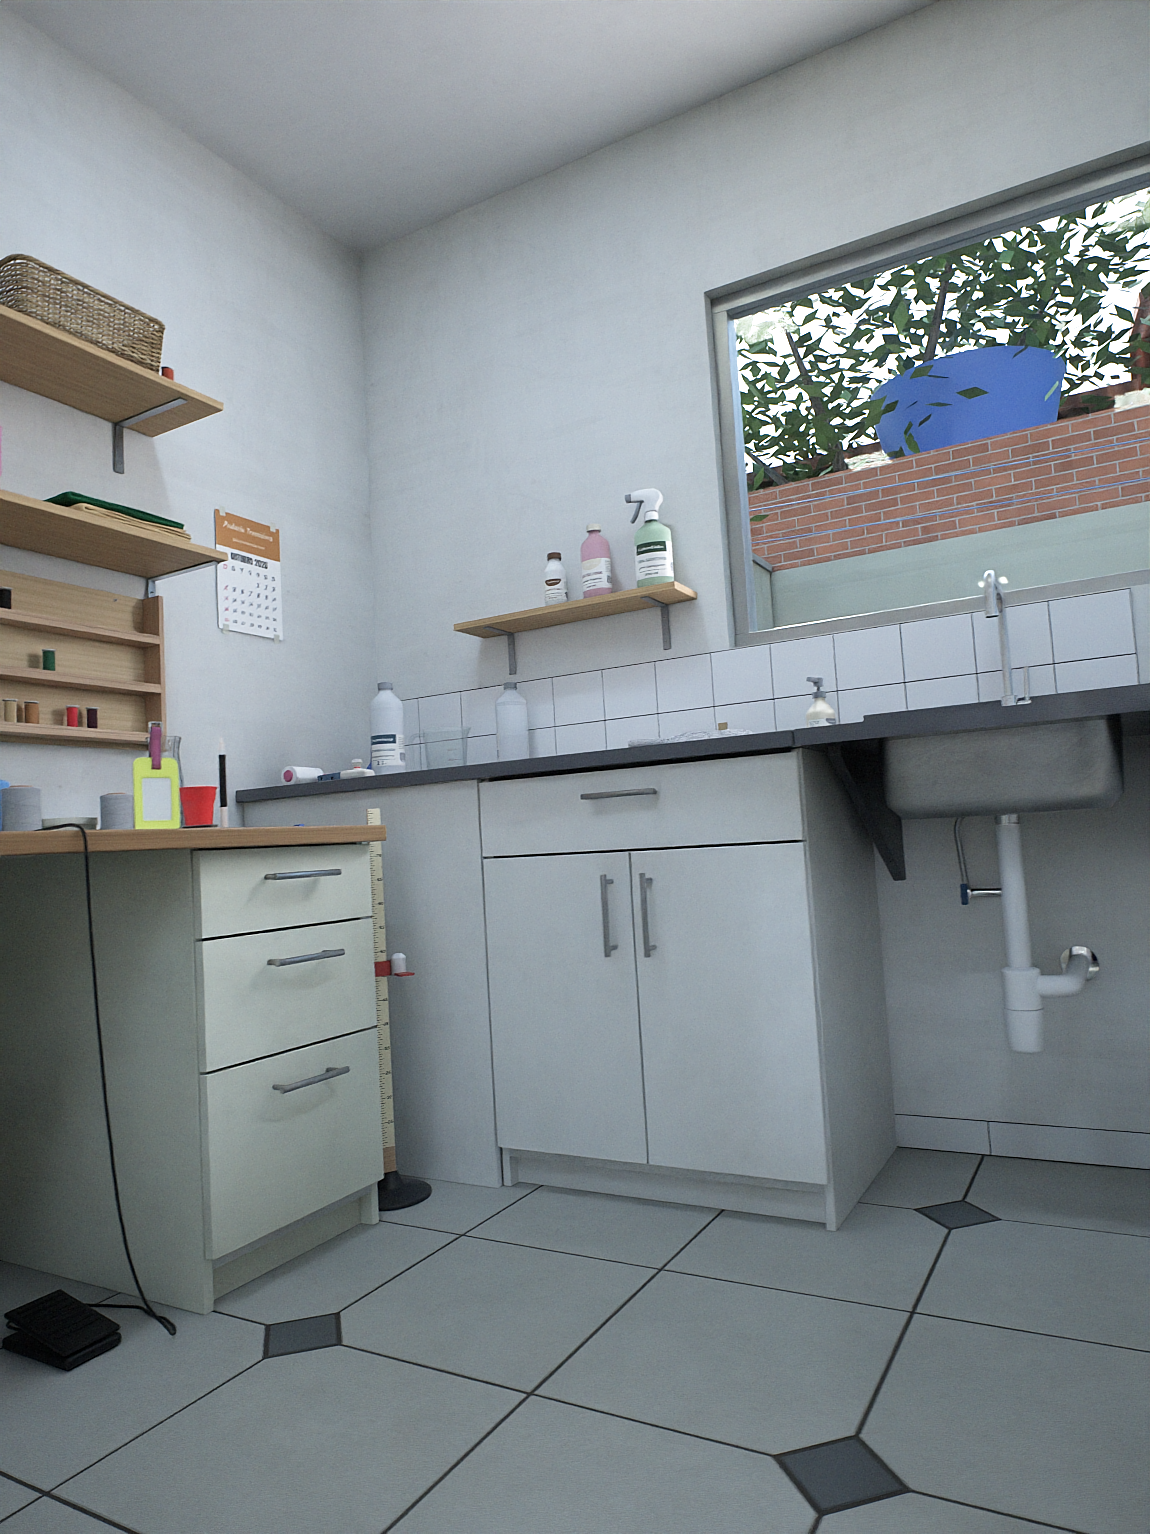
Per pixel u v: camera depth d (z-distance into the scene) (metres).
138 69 2.268
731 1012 1.817
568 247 2.665
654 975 1.895
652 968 1.898
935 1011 2.140
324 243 2.900
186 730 2.330
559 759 1.985
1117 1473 1.047
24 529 1.896
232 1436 1.213
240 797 2.425
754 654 2.360
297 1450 1.177
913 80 2.229
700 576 2.444
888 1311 1.433
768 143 2.395
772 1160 1.770
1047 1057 2.030
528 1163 2.076
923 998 2.153
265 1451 1.178
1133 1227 1.669
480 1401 1.261
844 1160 1.808
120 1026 1.667
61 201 2.158
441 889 2.149
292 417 2.725
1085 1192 1.838
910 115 2.230
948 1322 1.391
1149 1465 1.056
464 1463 1.134
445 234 2.873
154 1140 1.616
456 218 2.855
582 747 2.582
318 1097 1.767
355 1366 1.366
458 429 2.825
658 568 2.393
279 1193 1.671
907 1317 1.413
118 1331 1.507
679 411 2.487
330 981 1.818
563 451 2.651
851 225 2.288
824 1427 1.162
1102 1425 1.132
